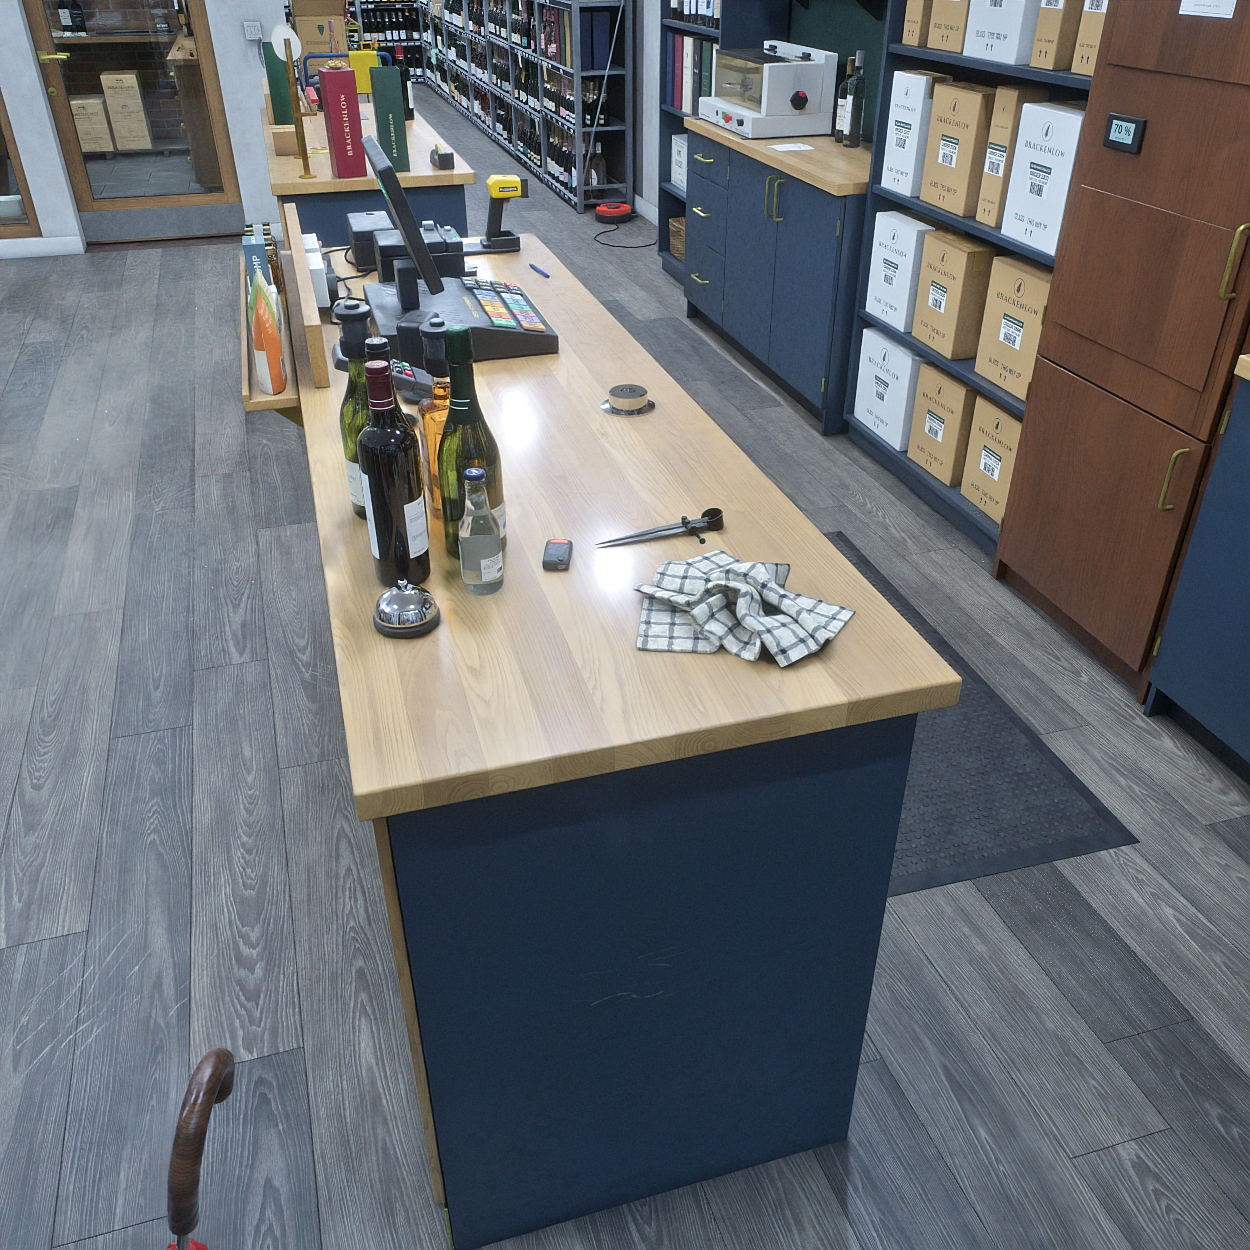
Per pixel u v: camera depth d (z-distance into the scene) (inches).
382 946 84.74
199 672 115.95
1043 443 117.40
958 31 127.42
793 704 49.95
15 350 203.69
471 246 119.17
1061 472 115.29
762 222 175.62
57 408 179.35
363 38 520.11
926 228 140.90
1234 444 92.10
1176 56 92.61
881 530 142.06
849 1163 69.82
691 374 191.54
